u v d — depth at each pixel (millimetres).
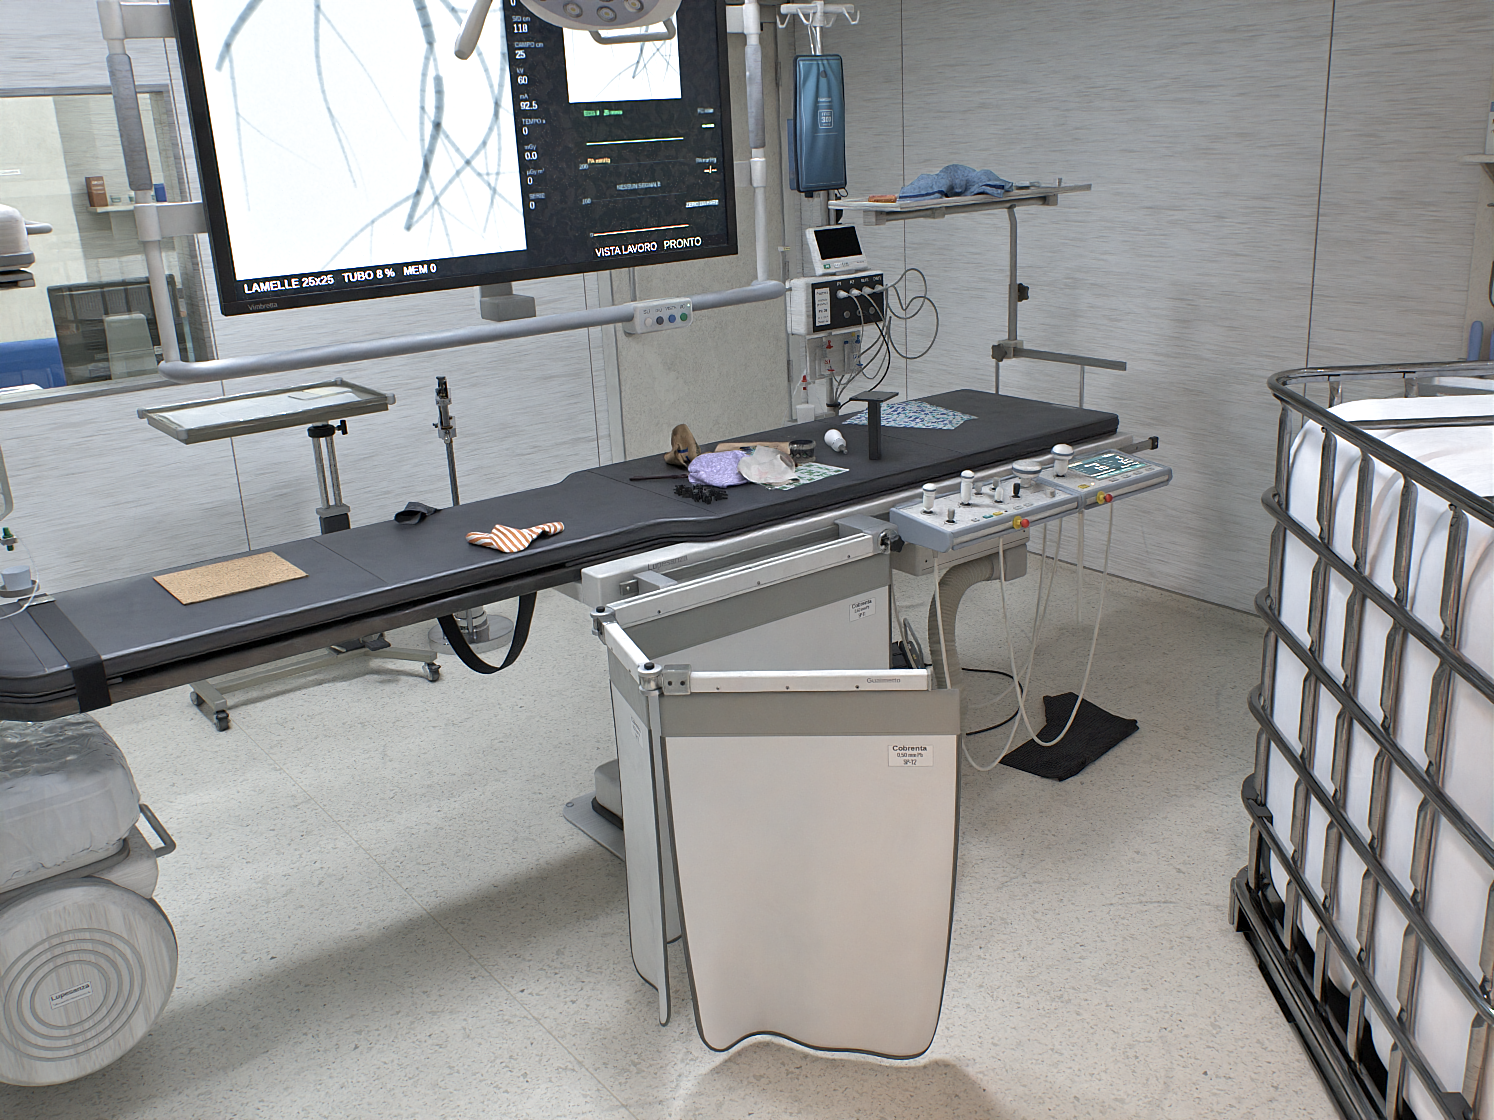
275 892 3277
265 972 2964
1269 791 2750
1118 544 4946
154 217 2758
